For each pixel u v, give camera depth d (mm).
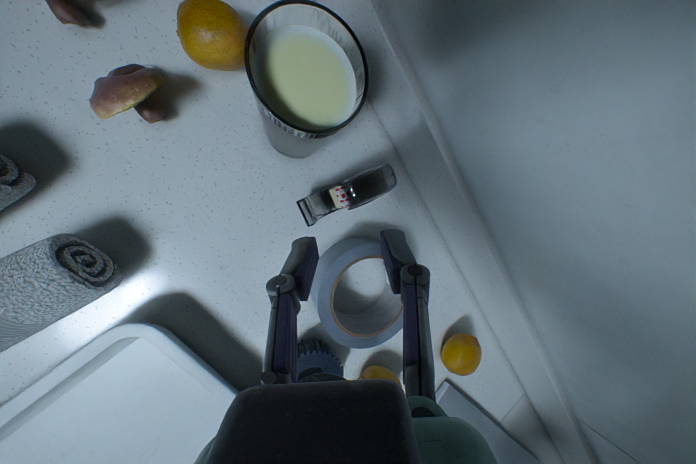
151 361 213
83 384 199
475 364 290
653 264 139
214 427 236
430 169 242
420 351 63
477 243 252
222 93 214
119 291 204
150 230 207
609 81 110
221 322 232
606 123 119
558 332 248
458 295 327
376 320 257
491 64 146
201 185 216
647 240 135
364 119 260
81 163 188
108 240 198
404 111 221
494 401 372
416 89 200
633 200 129
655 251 135
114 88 157
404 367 65
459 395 331
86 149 188
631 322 173
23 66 173
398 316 245
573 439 350
